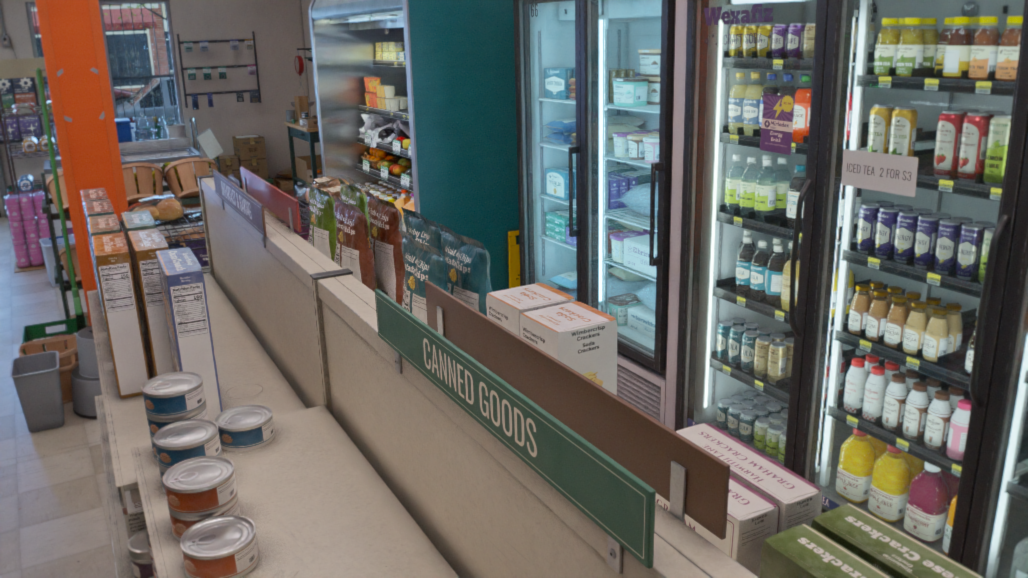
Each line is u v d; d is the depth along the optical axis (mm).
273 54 10140
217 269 2351
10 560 2951
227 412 1292
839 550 817
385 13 5051
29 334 4645
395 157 6255
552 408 815
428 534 1044
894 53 2475
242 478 1162
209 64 9815
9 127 8839
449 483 946
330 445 1253
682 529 635
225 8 9748
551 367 804
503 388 746
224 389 1613
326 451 1235
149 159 6981
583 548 688
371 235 1974
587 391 751
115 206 4290
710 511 619
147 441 1407
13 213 6792
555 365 796
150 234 1651
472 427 848
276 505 1093
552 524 731
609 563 639
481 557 895
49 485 3467
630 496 587
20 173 9129
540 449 701
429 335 890
